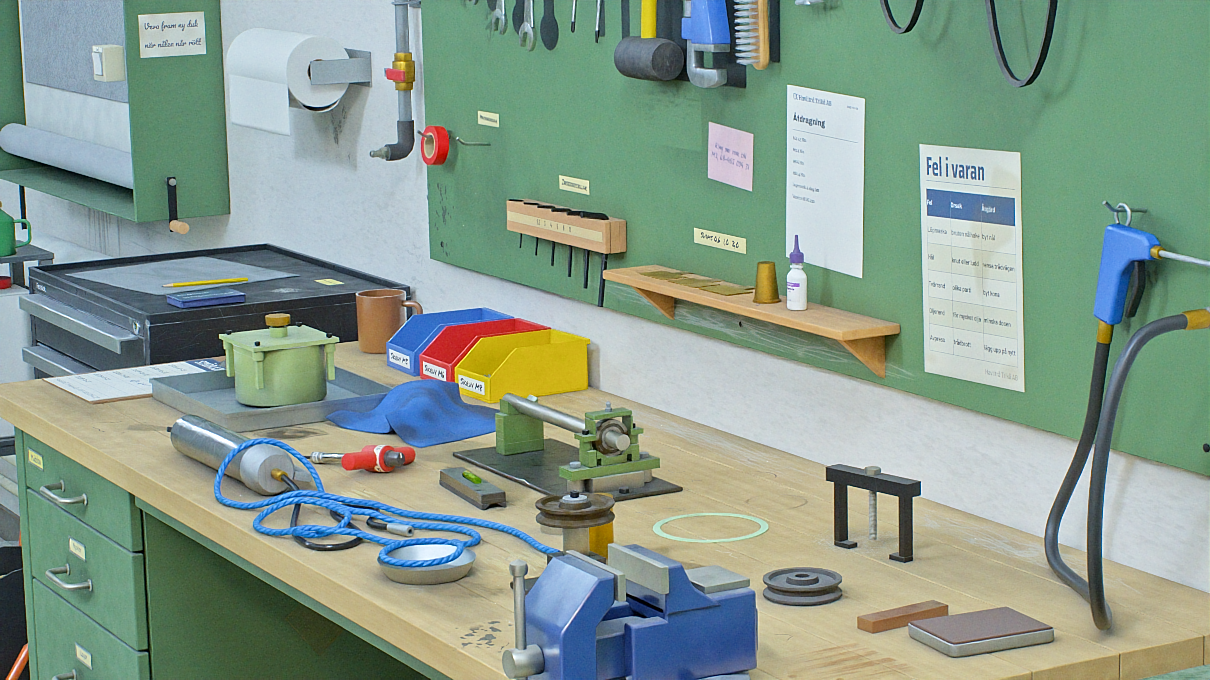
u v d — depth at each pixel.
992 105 3.035
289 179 4.924
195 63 5.119
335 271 4.727
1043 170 2.968
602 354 3.953
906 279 3.218
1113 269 2.820
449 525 3.152
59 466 3.914
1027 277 3.014
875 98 3.233
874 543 3.059
